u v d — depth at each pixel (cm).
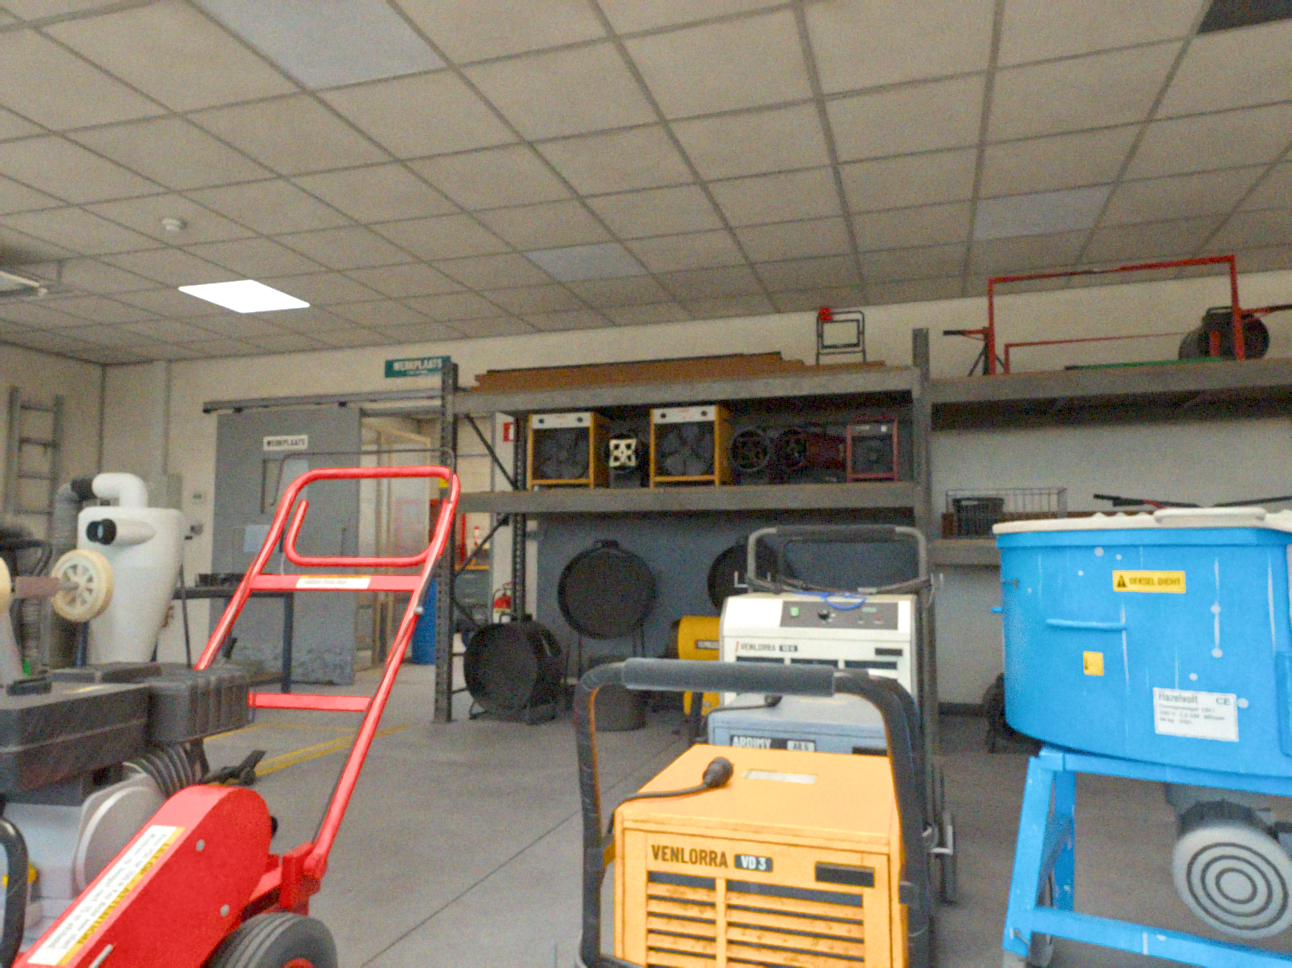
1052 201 441.7
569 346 683.3
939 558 469.3
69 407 786.2
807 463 513.1
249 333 700.1
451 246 503.4
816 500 490.5
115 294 601.6
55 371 774.9
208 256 524.5
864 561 605.3
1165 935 159.1
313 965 171.9
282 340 721.6
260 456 753.6
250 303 618.4
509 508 545.6
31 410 754.0
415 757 452.4
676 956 117.3
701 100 344.3
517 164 399.3
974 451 590.4
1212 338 476.2
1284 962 150.5
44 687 152.6
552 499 537.6
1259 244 503.7
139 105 352.7
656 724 543.1
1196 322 557.9
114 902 133.5
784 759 151.0
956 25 297.9
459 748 473.6
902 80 331.2
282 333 699.4
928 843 162.2
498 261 527.9
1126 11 291.3
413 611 219.8
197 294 598.9
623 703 524.5
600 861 115.3
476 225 472.1
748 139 375.4
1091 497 567.9
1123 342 569.1
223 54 316.4
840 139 376.6
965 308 598.8
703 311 632.1
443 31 300.9
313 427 740.0
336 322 665.5
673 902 118.2
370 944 234.0
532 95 341.0
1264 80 334.0
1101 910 260.0
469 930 242.2
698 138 374.8
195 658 765.8
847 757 152.9
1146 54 316.1
